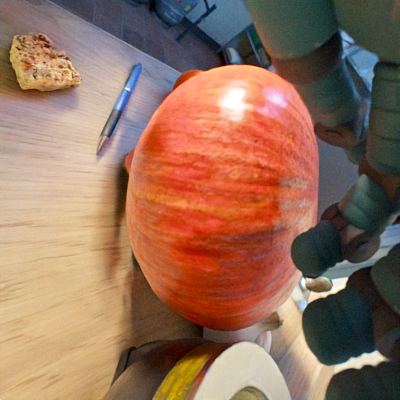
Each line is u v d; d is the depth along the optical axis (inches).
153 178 3.93
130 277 6.50
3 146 5.65
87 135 7.48
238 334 6.46
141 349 5.37
